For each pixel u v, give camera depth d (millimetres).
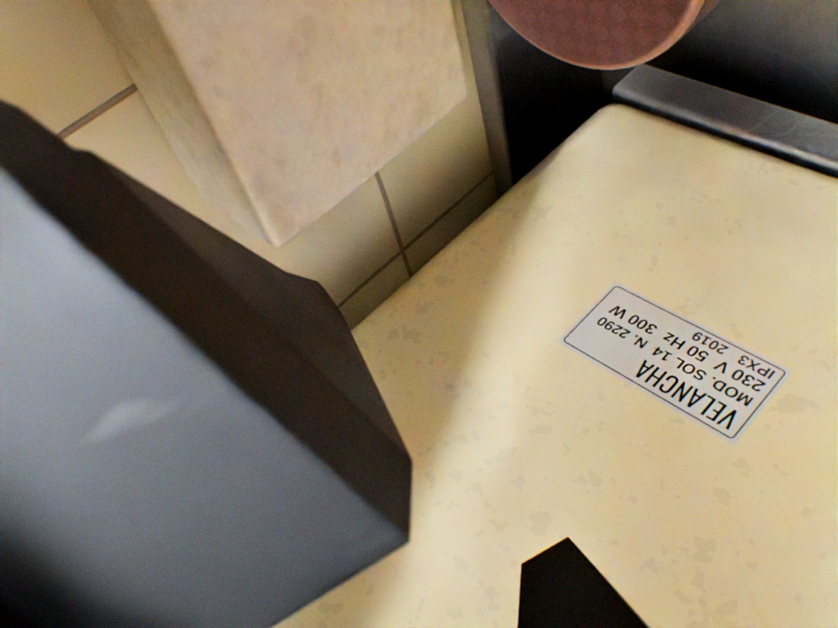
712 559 225
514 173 417
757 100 345
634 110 359
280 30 229
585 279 300
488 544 242
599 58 210
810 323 268
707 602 218
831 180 308
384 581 241
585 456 254
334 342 58
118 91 260
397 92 274
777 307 274
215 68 220
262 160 246
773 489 234
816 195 303
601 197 326
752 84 369
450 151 394
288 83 240
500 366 283
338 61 249
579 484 248
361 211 368
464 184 414
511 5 219
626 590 225
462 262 320
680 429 253
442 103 293
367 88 263
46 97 244
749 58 360
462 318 301
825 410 247
